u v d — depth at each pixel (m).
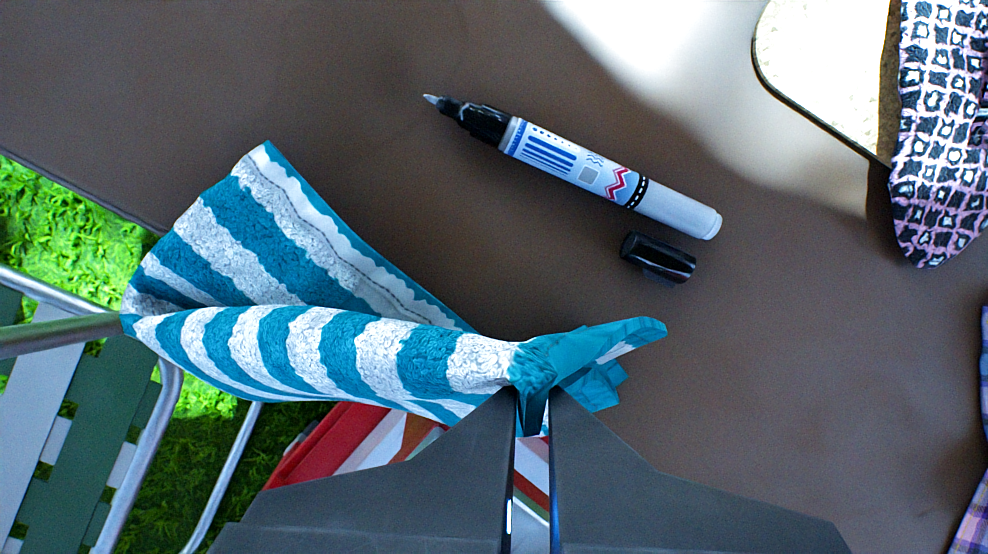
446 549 0.067
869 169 0.246
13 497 0.533
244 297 0.214
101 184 0.218
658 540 0.070
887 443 0.268
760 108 0.237
